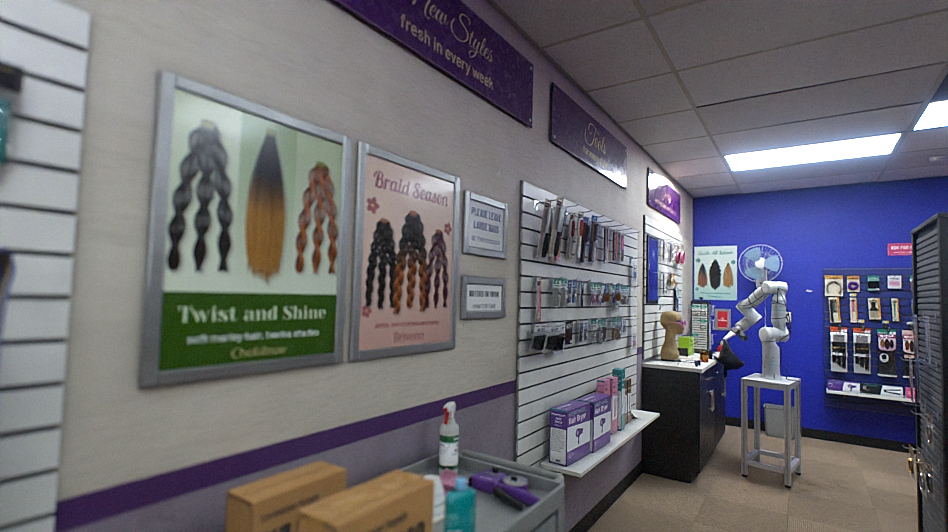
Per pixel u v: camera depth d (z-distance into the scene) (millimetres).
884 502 3471
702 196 5816
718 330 5649
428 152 1722
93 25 909
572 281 2771
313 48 1319
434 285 1735
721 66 2589
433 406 1734
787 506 3359
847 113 3189
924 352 2171
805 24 2177
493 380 2071
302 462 1279
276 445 1217
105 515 918
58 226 848
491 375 2058
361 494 964
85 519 892
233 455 1125
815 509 3322
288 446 1245
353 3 1416
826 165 4376
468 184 1927
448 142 1820
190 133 1046
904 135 3550
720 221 5706
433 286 1730
